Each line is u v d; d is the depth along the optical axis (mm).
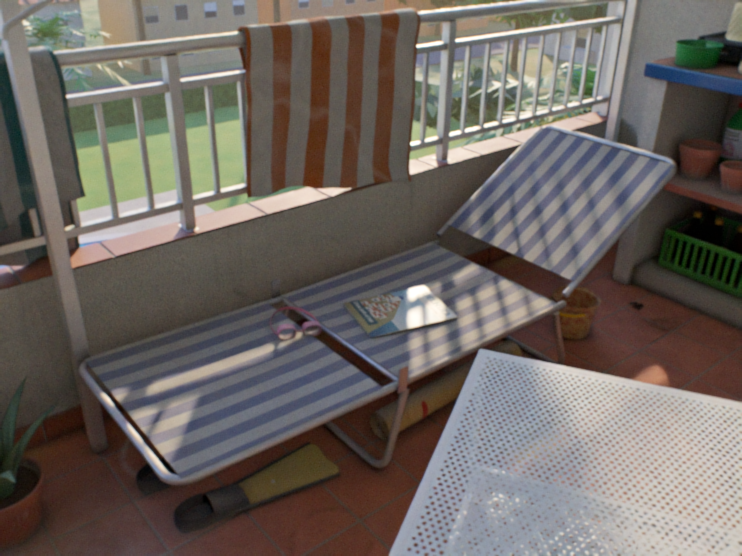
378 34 2332
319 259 2491
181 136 2042
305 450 2053
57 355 2002
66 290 1800
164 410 1717
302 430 1677
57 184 1844
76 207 1935
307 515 1843
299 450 2053
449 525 1029
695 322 2709
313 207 2388
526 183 2599
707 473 1129
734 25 2565
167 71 1947
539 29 2849
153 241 2091
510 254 3195
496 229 2509
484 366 1379
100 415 1998
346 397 1785
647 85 3202
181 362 1902
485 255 3080
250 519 1829
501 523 1034
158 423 1669
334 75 2271
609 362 2469
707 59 2483
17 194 1812
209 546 1752
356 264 2615
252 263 2314
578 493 1088
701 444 1189
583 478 1116
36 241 1897
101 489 1915
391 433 1926
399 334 2068
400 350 1989
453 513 1049
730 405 1282
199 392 1790
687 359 2491
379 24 2321
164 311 2170
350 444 2058
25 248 1886
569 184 2517
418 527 1813
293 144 2296
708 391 2330
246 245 2272
